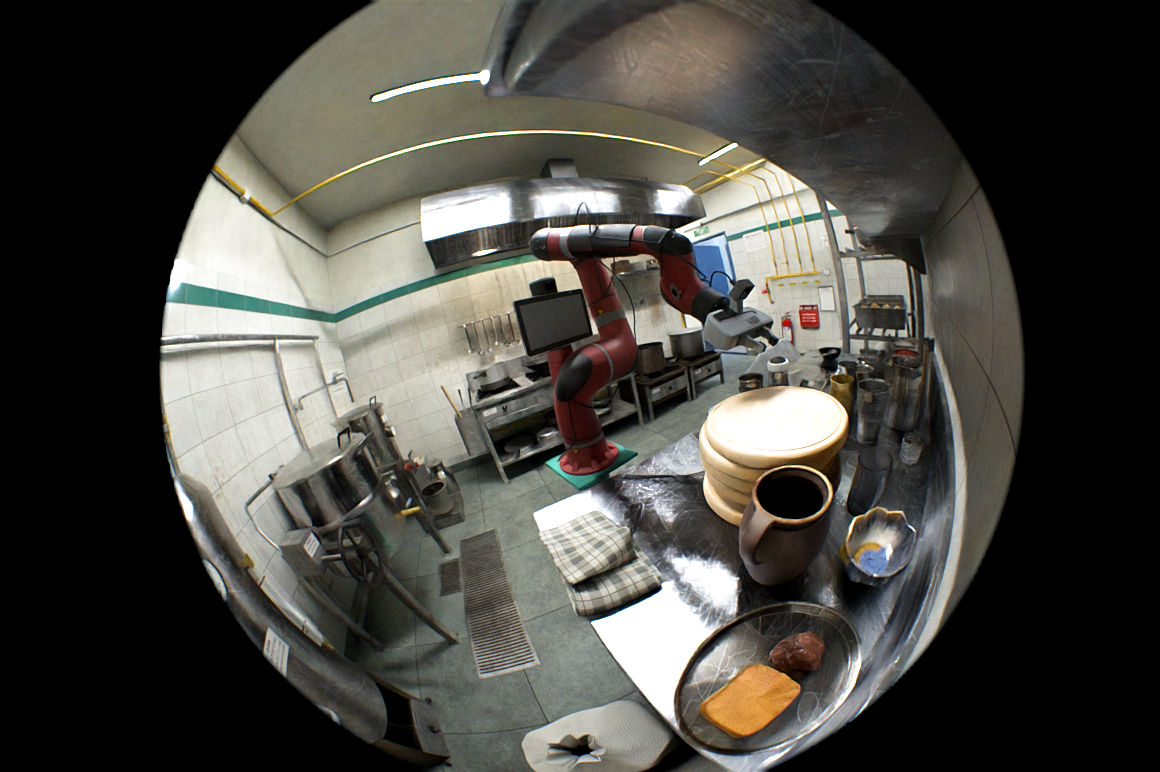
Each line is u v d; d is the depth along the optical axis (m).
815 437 0.282
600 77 0.072
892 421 0.346
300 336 1.126
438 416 2.426
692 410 2.740
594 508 0.503
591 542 0.364
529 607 0.963
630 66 0.064
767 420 0.371
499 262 2.525
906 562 0.087
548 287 0.826
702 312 0.553
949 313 0.179
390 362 2.164
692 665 0.158
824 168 0.148
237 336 0.442
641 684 0.150
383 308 2.071
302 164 0.627
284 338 0.924
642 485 0.539
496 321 2.590
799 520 0.184
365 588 0.789
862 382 0.387
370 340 2.045
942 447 0.150
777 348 1.270
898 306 0.638
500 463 2.153
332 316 1.779
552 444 2.341
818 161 0.137
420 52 0.423
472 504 1.941
